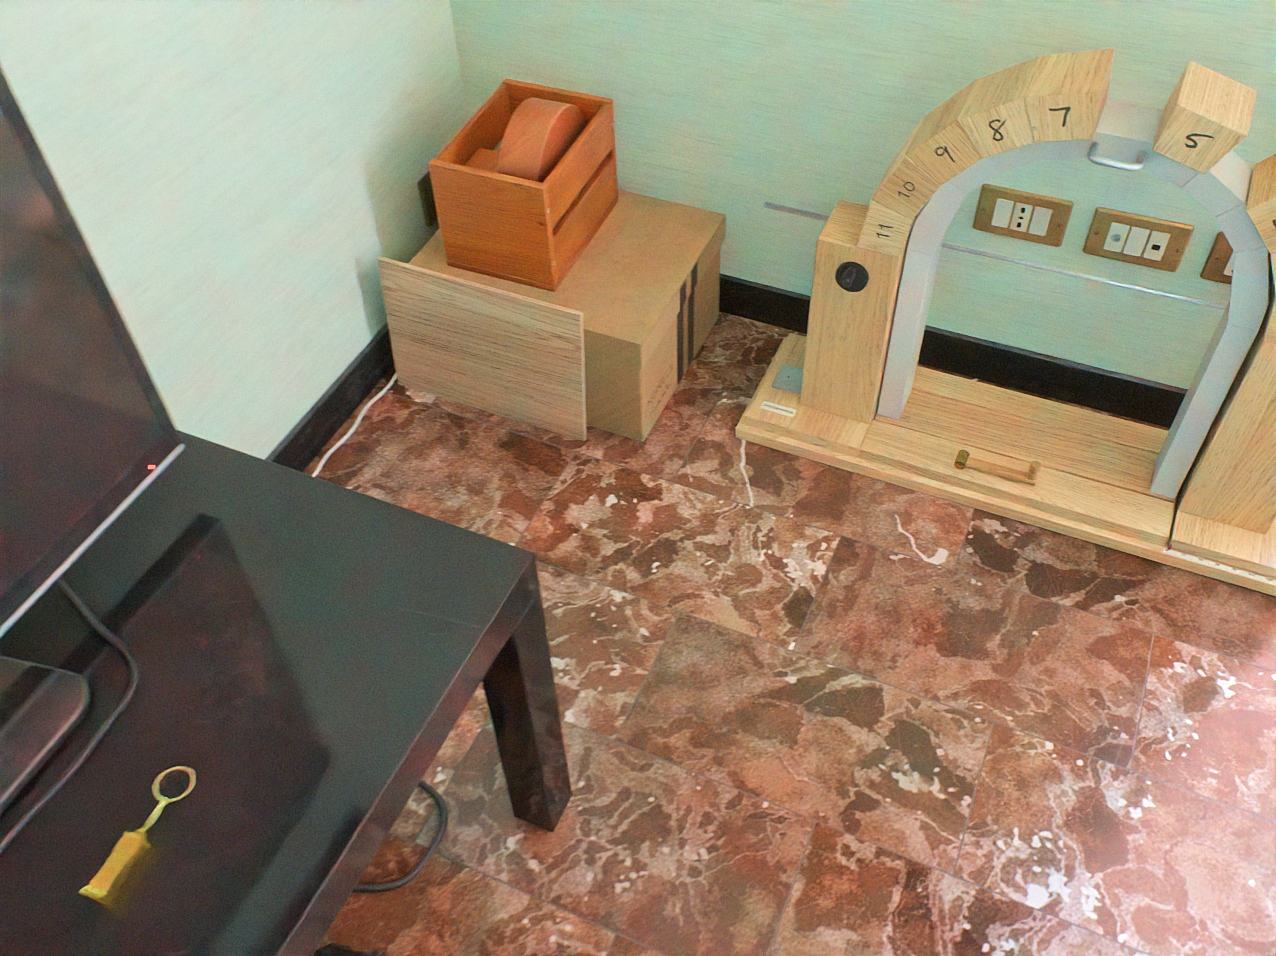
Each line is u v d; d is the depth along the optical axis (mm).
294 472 1049
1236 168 1239
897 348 1548
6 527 852
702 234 1684
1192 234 1459
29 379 832
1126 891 1224
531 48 1677
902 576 1504
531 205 1508
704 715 1376
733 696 1392
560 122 1536
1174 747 1332
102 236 1215
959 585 1492
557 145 1546
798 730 1359
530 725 1108
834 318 1524
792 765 1329
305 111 1455
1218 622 1444
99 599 960
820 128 1571
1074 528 1526
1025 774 1315
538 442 1685
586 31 1618
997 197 1528
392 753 857
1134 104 1261
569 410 1653
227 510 1021
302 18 1402
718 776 1323
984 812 1286
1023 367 1694
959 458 1564
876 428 1628
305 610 946
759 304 1821
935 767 1323
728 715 1375
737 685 1402
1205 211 1432
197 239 1344
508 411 1710
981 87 1286
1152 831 1267
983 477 1561
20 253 795
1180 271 1501
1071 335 1636
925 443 1606
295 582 965
